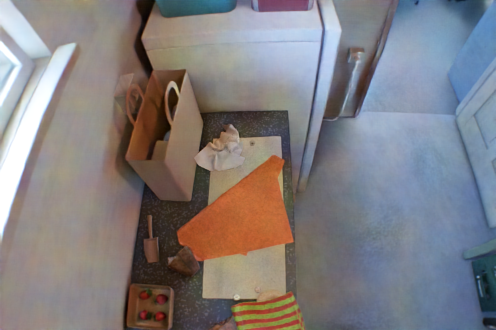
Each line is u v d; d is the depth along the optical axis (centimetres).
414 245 171.5
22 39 46.9
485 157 175.2
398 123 211.6
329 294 162.9
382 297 159.5
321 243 176.5
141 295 79.9
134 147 77.0
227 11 84.6
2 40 41.8
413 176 192.1
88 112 65.8
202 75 97.9
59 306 51.7
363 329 152.4
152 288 83.4
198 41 84.7
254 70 95.9
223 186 96.7
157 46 85.7
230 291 82.3
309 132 129.1
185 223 92.4
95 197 69.1
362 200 186.9
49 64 49.8
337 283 165.3
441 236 172.3
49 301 49.0
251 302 78.9
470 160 192.8
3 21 43.4
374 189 189.7
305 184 177.0
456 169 192.3
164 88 92.9
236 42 85.4
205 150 103.1
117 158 81.2
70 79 57.8
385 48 248.7
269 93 106.1
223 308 80.7
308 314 158.7
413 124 210.8
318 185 193.2
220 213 92.1
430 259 166.6
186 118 87.8
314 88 104.6
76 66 59.6
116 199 80.1
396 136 206.7
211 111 115.6
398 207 183.2
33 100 45.7
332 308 159.2
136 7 88.5
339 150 203.8
